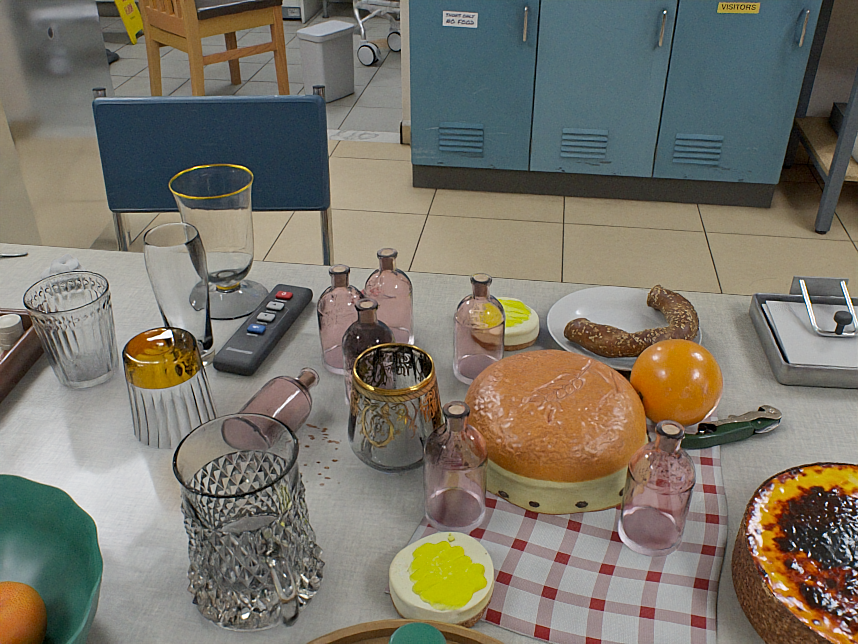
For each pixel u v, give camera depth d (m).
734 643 0.596
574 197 2.962
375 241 2.694
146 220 2.832
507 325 0.899
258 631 0.607
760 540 0.621
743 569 0.616
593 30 2.612
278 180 1.440
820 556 0.609
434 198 2.962
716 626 0.608
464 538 0.649
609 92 2.709
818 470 0.681
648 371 0.757
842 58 2.975
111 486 0.732
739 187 2.857
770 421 0.785
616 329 0.858
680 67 2.633
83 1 2.244
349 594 0.634
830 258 2.581
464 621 0.601
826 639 0.547
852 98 2.475
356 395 0.697
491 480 0.719
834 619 0.563
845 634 0.553
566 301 0.953
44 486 0.631
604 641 0.597
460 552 0.636
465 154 2.901
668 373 0.745
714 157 2.769
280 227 2.781
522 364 0.770
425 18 2.670
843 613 0.567
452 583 0.613
